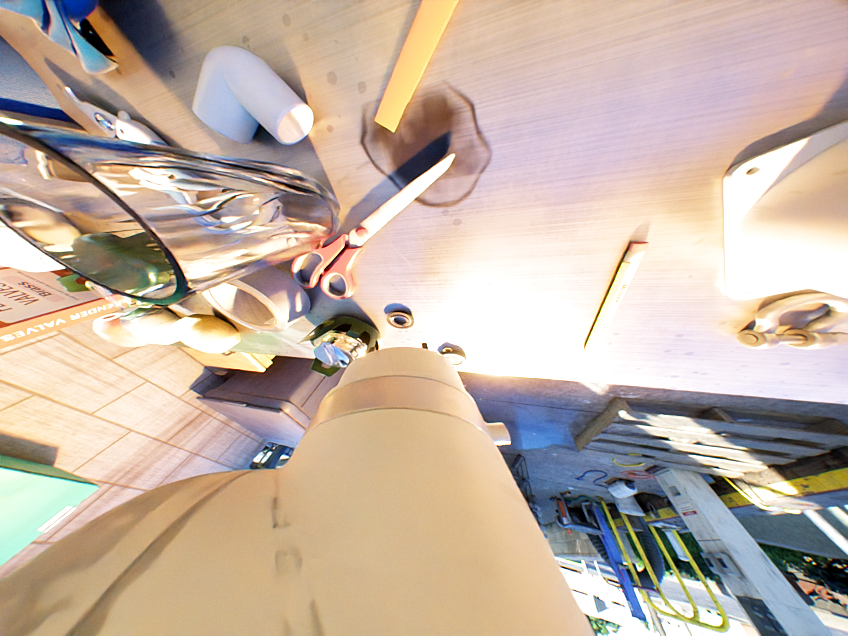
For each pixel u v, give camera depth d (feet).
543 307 0.702
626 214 0.489
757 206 0.417
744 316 0.585
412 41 0.377
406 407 0.232
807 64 0.320
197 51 0.456
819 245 0.346
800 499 4.522
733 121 0.369
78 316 1.126
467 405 0.276
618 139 0.412
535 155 0.454
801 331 0.556
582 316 0.694
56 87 0.565
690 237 0.492
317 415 0.270
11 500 1.884
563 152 0.441
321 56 0.422
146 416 3.413
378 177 0.546
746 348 0.647
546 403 5.693
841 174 0.330
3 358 2.344
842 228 0.322
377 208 0.600
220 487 0.181
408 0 0.356
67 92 0.539
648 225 0.494
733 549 4.893
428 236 0.623
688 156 0.408
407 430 0.201
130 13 0.439
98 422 2.965
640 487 8.204
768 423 4.440
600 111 0.393
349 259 0.697
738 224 0.447
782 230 0.385
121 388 3.157
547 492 11.379
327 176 0.571
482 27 0.359
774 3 0.295
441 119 0.446
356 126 0.485
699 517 5.522
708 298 0.574
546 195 0.496
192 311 1.214
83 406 2.845
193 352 3.624
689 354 0.705
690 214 0.465
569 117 0.407
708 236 0.484
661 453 5.373
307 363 4.236
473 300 0.743
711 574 13.348
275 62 0.442
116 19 0.450
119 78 0.521
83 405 2.845
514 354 0.884
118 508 0.173
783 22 0.302
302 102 0.434
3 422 2.352
